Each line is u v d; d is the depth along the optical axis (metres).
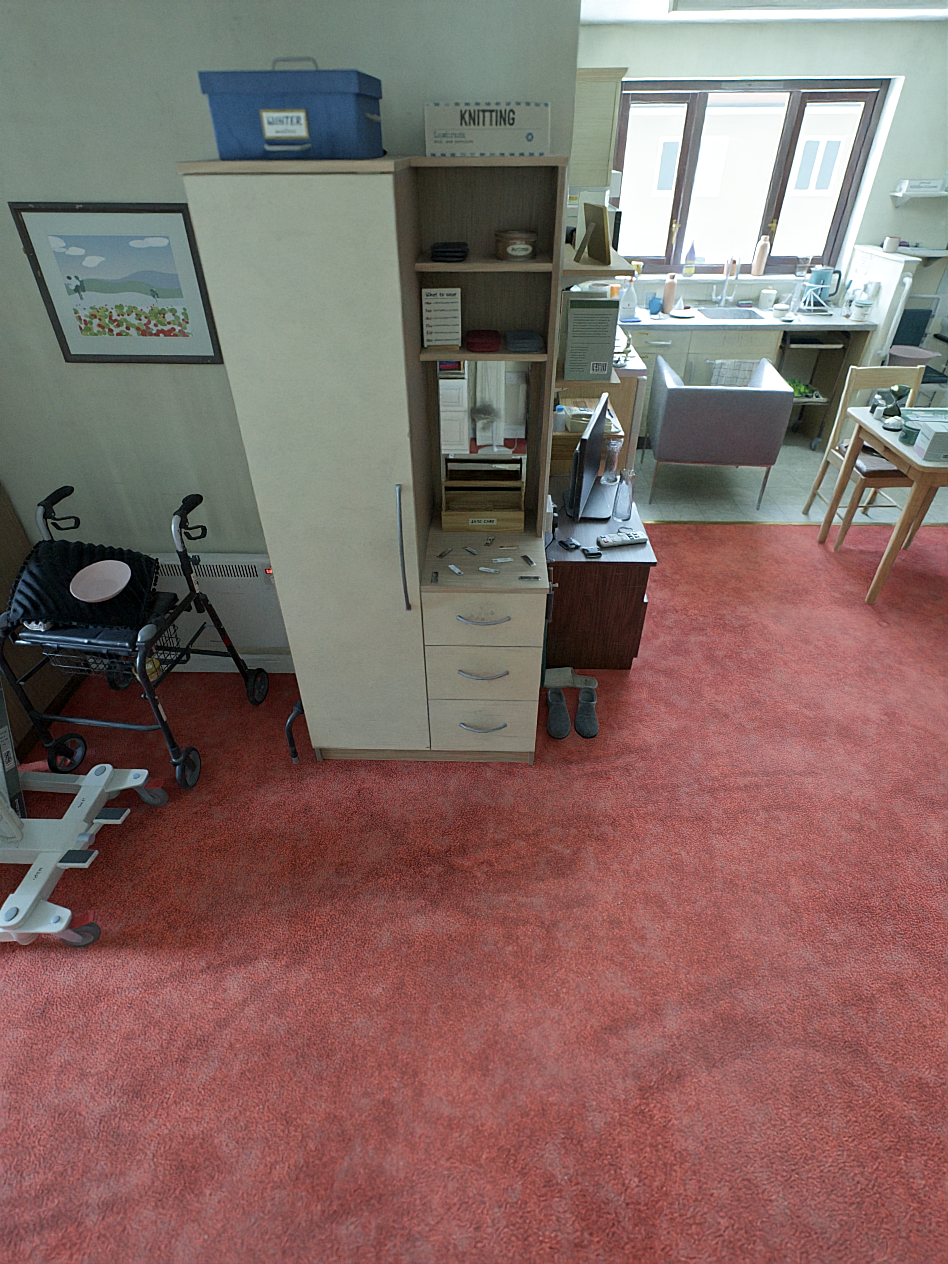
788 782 2.303
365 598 1.912
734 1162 1.450
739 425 3.668
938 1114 1.519
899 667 2.799
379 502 1.720
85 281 1.887
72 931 1.782
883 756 2.398
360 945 1.845
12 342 2.003
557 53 1.562
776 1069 1.594
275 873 2.028
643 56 3.829
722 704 2.622
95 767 2.160
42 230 1.812
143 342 1.986
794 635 2.983
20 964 1.807
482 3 1.512
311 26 1.544
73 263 1.860
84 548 2.090
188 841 2.122
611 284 4.558
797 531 3.769
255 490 1.709
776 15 3.509
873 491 3.829
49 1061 1.616
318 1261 1.325
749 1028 1.668
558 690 2.631
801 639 2.959
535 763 2.379
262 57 1.581
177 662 2.172
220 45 1.569
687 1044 1.639
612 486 2.988
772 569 3.439
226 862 2.059
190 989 1.752
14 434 2.184
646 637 2.976
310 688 2.139
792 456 4.652
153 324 1.954
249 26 1.547
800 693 2.672
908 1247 1.338
